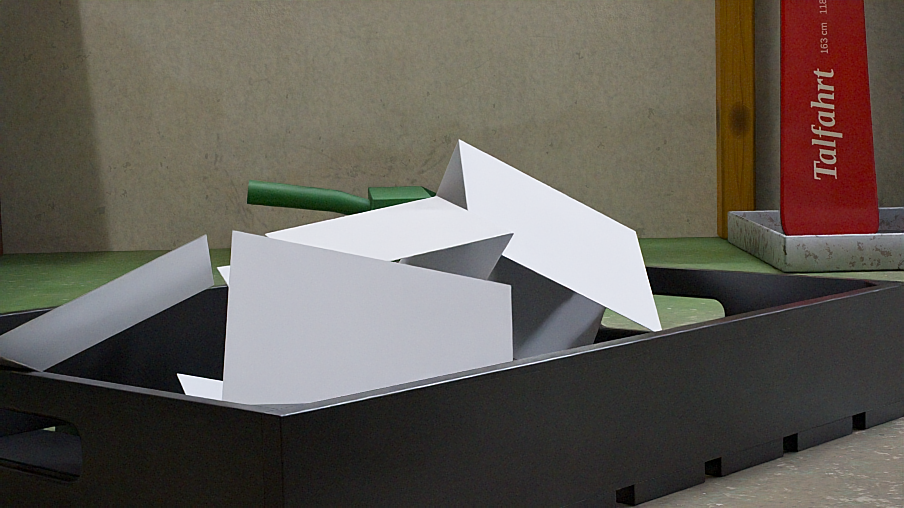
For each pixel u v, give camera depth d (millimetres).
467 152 971
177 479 619
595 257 965
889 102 2002
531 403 677
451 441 643
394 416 619
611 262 972
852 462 806
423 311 722
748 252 1802
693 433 763
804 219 1755
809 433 839
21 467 690
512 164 2009
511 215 944
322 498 594
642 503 737
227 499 600
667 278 1013
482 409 655
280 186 1855
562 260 939
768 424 810
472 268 872
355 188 2011
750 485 765
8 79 1999
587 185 2011
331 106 2002
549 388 685
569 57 1996
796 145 1762
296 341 690
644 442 736
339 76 1998
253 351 680
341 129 2004
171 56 1996
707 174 2010
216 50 1995
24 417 878
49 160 2008
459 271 885
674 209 2014
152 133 2005
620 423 722
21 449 836
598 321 1012
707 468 787
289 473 582
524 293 992
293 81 1999
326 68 1997
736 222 1871
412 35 1994
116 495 645
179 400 614
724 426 782
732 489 759
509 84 1999
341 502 601
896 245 1606
